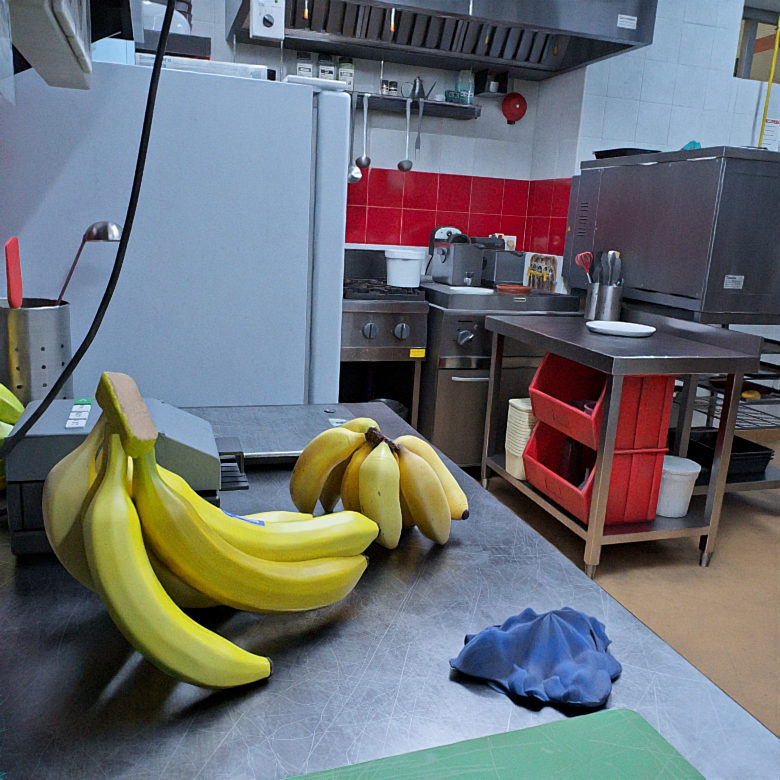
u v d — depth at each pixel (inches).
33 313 37.80
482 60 143.37
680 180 114.70
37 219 44.01
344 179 49.12
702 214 110.23
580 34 118.26
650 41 121.43
